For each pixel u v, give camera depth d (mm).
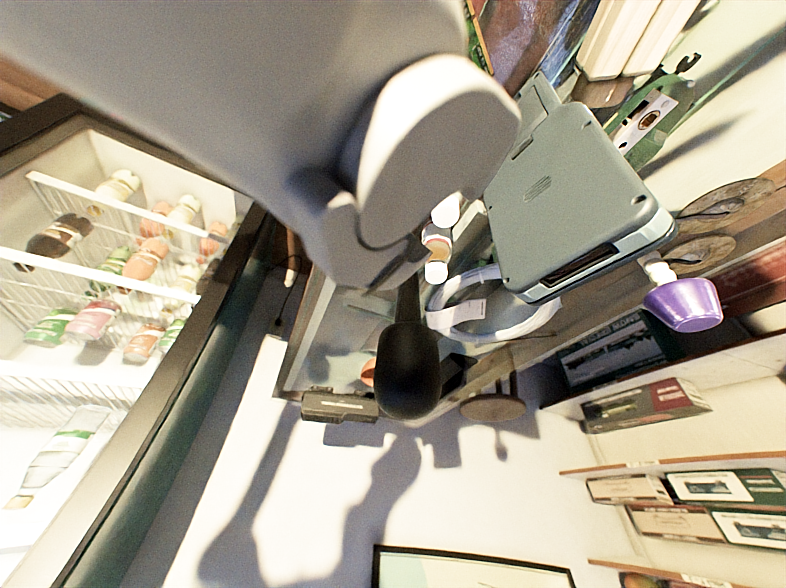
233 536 1133
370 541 1284
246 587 1089
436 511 1450
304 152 65
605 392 1792
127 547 903
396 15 60
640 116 304
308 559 1180
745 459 1279
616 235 170
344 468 1380
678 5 236
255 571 1113
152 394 739
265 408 1379
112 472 653
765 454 1245
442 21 69
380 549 1267
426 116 66
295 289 1789
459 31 75
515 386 1522
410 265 134
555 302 519
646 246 177
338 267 86
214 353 1042
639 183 170
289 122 57
